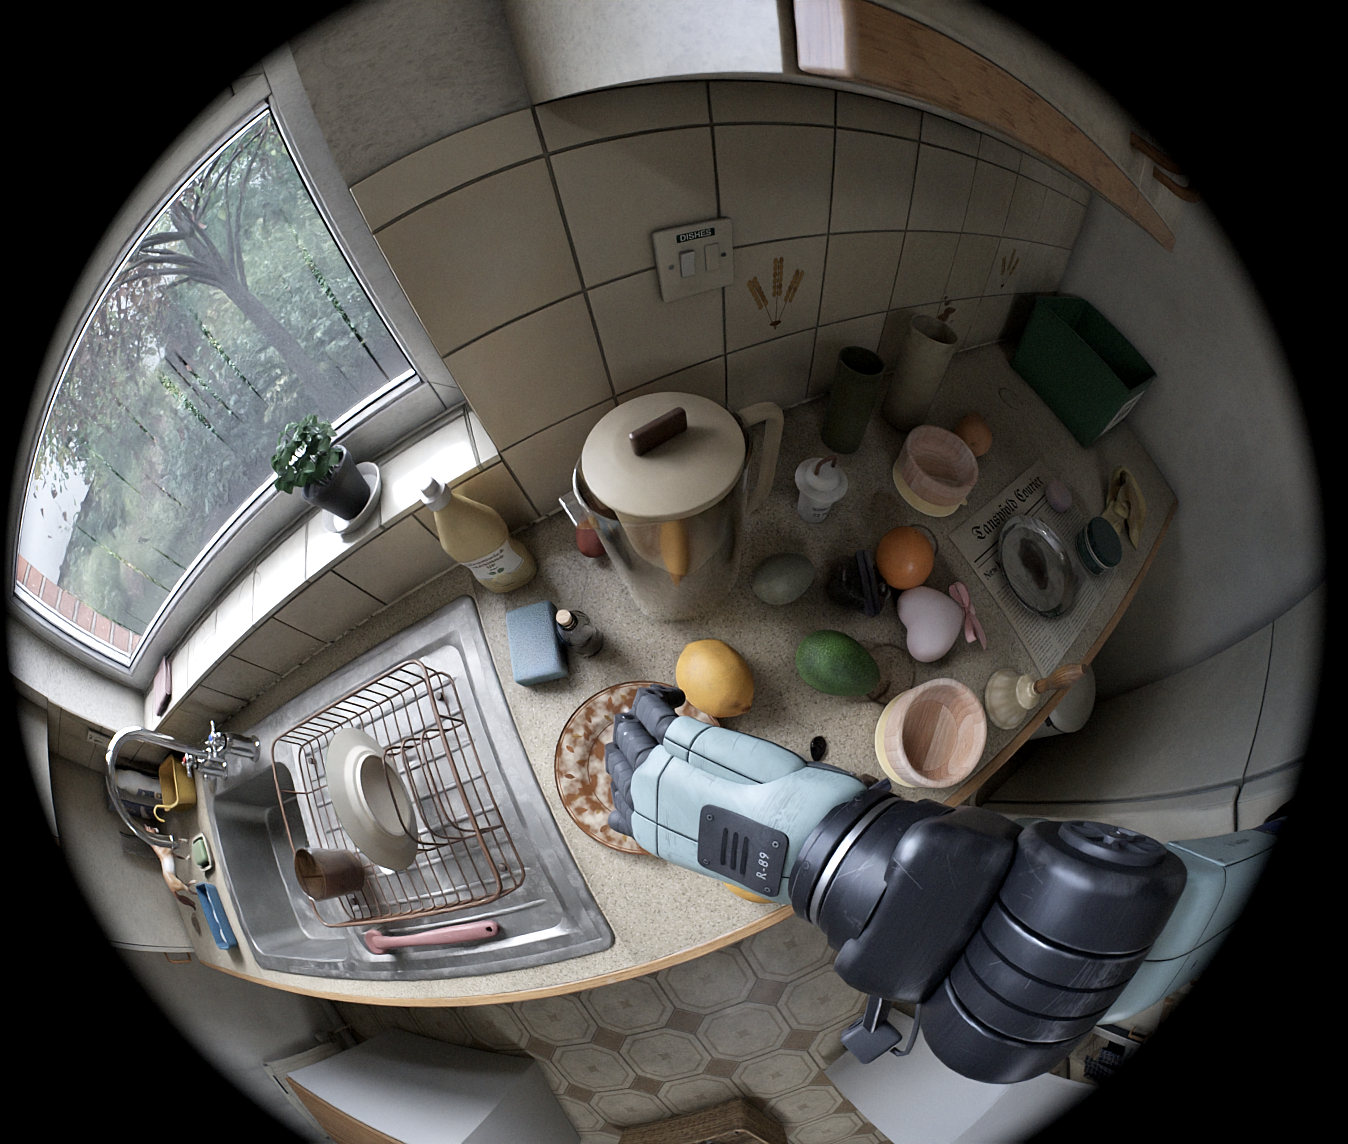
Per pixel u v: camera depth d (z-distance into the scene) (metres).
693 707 0.473
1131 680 0.788
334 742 0.355
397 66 0.073
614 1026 0.920
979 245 0.425
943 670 0.465
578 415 0.487
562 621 0.439
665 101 0.190
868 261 0.425
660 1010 0.944
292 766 0.497
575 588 0.565
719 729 0.178
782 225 0.349
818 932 1.016
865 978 0.082
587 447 0.340
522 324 0.351
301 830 0.605
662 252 0.332
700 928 0.384
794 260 0.398
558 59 0.094
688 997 0.962
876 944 0.086
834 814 0.131
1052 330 0.496
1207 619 0.436
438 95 0.119
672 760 0.179
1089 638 0.437
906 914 0.085
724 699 0.423
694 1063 0.819
